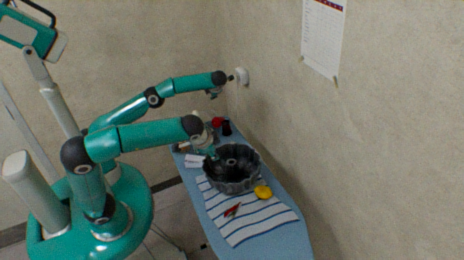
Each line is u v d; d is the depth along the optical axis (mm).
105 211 1000
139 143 772
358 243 1240
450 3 588
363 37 847
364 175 1055
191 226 2256
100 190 885
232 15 1654
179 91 1289
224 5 1711
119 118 1274
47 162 2015
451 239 779
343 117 1055
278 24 1245
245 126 2094
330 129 1153
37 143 1916
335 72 1012
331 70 1028
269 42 1367
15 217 2153
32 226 1216
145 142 778
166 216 2351
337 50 966
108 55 1802
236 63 1843
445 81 657
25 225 2224
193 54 2006
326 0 933
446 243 799
